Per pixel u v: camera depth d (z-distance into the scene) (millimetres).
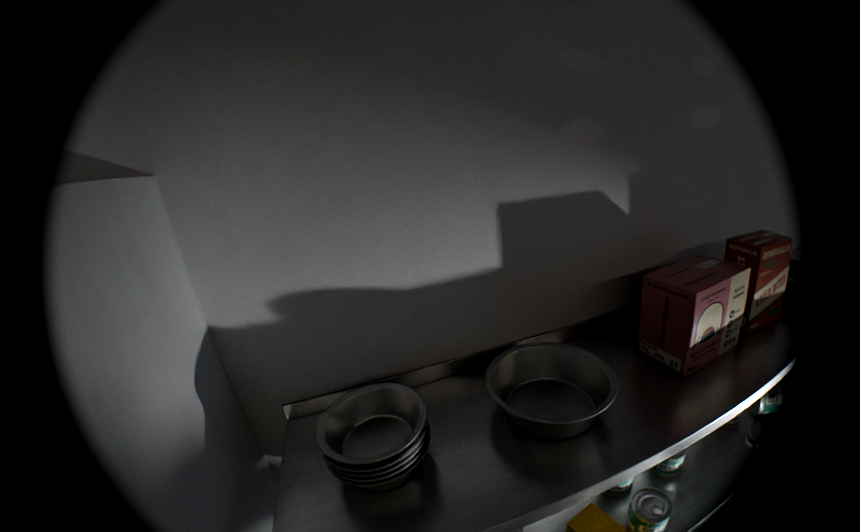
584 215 548
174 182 392
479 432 439
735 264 470
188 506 289
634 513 512
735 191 629
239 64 374
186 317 396
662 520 479
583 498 337
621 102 509
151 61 346
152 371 303
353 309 495
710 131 570
